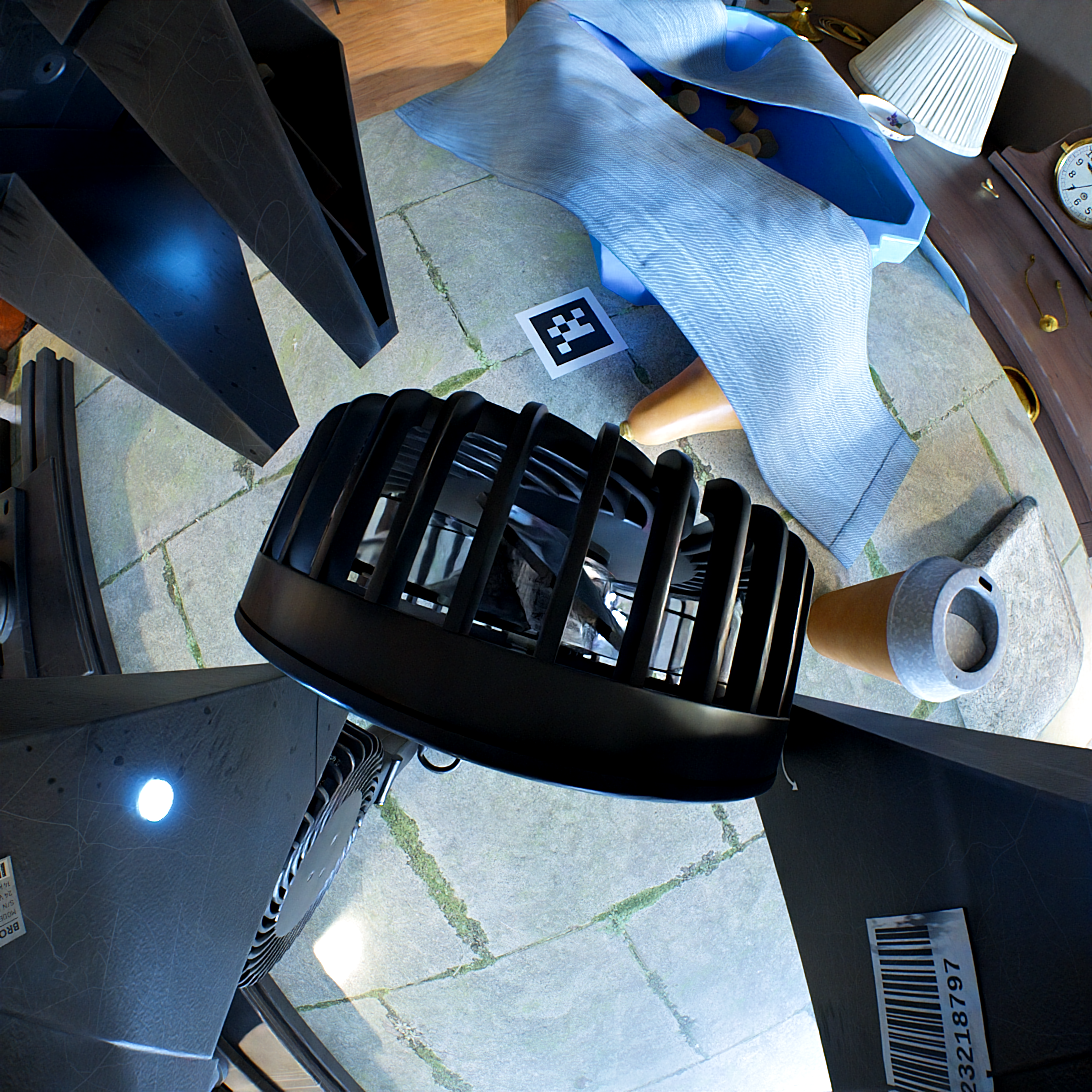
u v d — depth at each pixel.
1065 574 0.297
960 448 0.314
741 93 0.263
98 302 0.053
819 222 0.212
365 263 0.070
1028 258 0.446
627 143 0.218
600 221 0.218
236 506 0.298
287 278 0.056
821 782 0.057
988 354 0.333
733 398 0.248
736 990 0.242
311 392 0.312
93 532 0.292
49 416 0.274
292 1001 0.234
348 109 0.069
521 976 0.246
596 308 0.325
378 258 0.070
